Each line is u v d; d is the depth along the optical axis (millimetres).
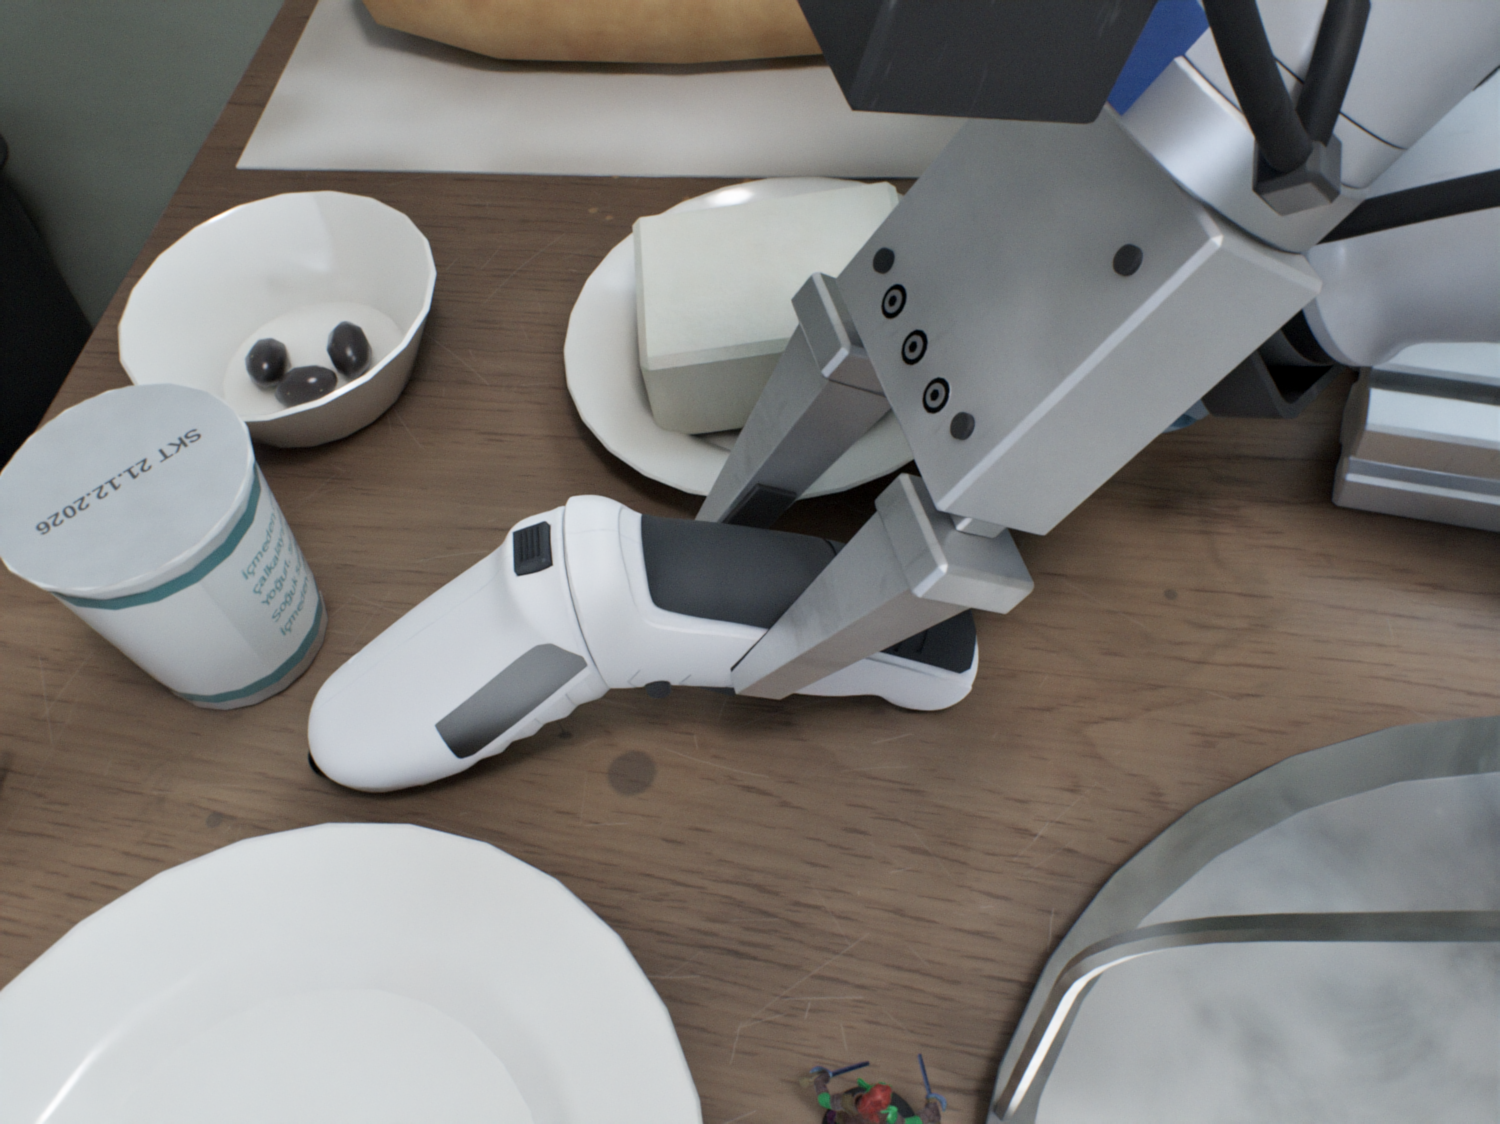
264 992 392
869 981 381
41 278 989
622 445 471
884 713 425
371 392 484
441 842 397
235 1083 381
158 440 404
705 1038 378
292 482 503
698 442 476
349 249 533
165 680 434
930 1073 366
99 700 461
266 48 650
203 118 946
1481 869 376
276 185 595
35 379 995
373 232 526
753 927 393
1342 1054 355
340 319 541
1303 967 367
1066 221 295
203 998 389
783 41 579
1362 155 266
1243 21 220
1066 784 406
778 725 427
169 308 517
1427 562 433
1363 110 258
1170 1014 365
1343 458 439
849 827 406
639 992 367
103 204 1035
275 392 513
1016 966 379
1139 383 293
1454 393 425
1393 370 425
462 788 427
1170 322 280
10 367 969
